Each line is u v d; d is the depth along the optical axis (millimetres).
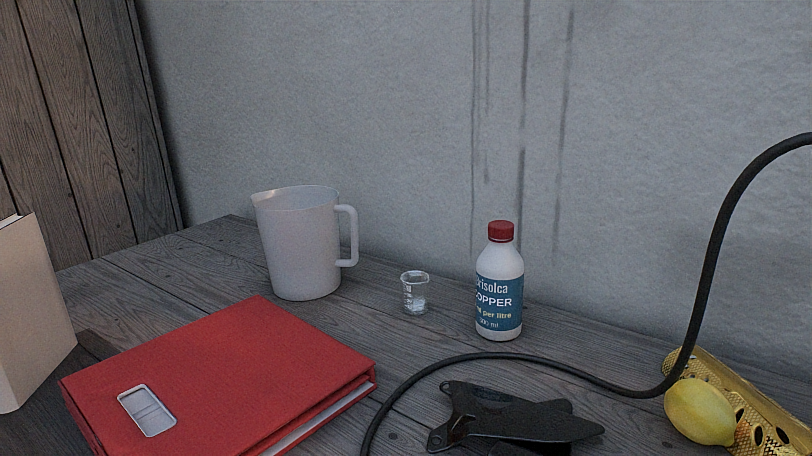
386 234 1011
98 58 1230
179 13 1220
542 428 510
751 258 620
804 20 522
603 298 760
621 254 721
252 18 1059
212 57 1192
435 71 819
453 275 933
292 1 971
